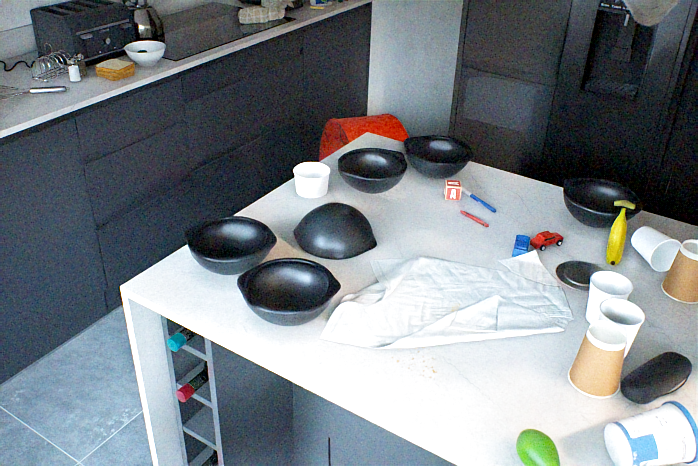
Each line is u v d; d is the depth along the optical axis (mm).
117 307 2794
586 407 1159
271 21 3147
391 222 1660
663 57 2293
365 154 1835
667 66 2298
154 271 1465
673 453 1011
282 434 1886
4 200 2166
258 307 1252
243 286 1297
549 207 1742
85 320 2665
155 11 2894
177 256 1515
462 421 1127
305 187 1737
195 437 1685
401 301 1393
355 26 3600
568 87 2517
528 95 2764
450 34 3501
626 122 2456
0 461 2144
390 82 3826
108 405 2356
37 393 2394
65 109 2230
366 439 1770
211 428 1691
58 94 2326
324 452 1903
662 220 1700
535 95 2748
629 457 1007
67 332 2605
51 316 2475
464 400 1167
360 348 1273
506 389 1191
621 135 2486
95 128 2381
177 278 1445
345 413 1771
